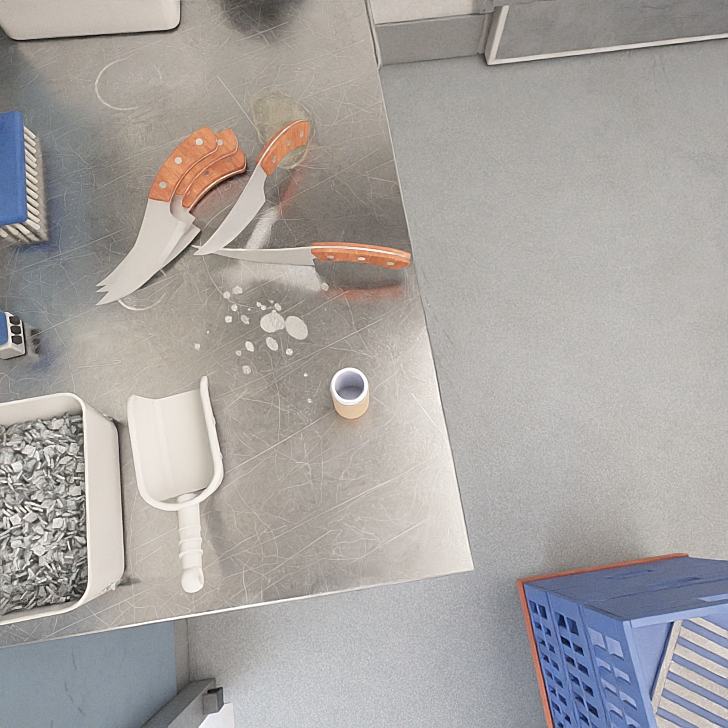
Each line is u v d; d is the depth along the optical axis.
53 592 0.522
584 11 1.697
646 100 1.833
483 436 1.492
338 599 1.367
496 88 1.844
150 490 0.569
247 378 0.647
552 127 1.798
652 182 1.737
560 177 1.741
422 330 0.667
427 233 1.677
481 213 1.700
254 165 0.736
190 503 0.551
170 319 0.669
